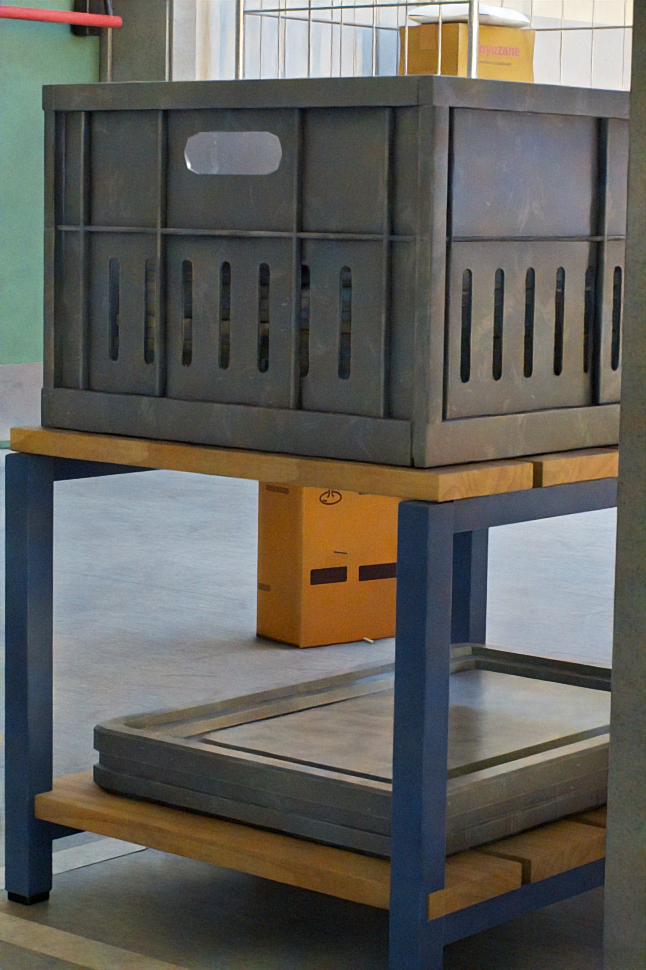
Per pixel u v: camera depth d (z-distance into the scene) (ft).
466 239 5.648
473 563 7.952
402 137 5.592
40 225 17.999
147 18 18.000
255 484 16.136
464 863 5.892
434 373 5.580
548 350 5.990
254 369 5.951
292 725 6.744
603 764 6.417
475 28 16.757
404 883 5.634
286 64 18.964
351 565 10.416
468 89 5.579
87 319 6.311
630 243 5.264
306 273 6.119
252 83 5.832
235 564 12.626
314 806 6.040
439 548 5.538
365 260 5.694
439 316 5.575
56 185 6.324
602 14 22.313
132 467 6.684
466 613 7.975
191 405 6.051
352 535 10.402
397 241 5.627
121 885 6.731
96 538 13.487
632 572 5.330
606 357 6.196
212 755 6.242
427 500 5.535
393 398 5.673
